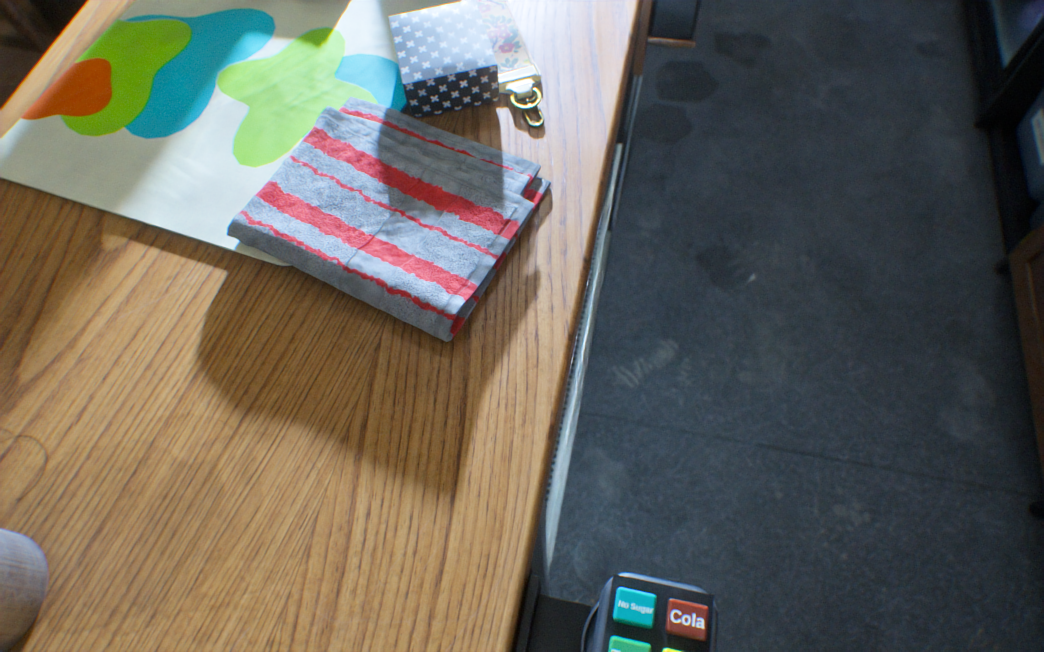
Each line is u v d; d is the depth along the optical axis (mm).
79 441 418
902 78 2038
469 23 529
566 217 492
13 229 500
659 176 1879
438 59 514
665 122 1976
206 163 521
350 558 380
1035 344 1460
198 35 594
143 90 562
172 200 504
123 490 403
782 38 2137
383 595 370
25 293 472
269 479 403
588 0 609
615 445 1509
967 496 1435
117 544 387
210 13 608
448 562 378
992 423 1511
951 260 1721
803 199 1827
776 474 1468
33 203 511
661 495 1453
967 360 1586
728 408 1544
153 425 422
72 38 602
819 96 2011
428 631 361
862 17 2175
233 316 459
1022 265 1558
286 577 376
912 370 1578
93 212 506
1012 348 1598
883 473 1463
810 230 1778
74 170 521
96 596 374
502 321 451
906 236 1760
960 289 1679
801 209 1811
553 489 1059
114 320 460
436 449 410
